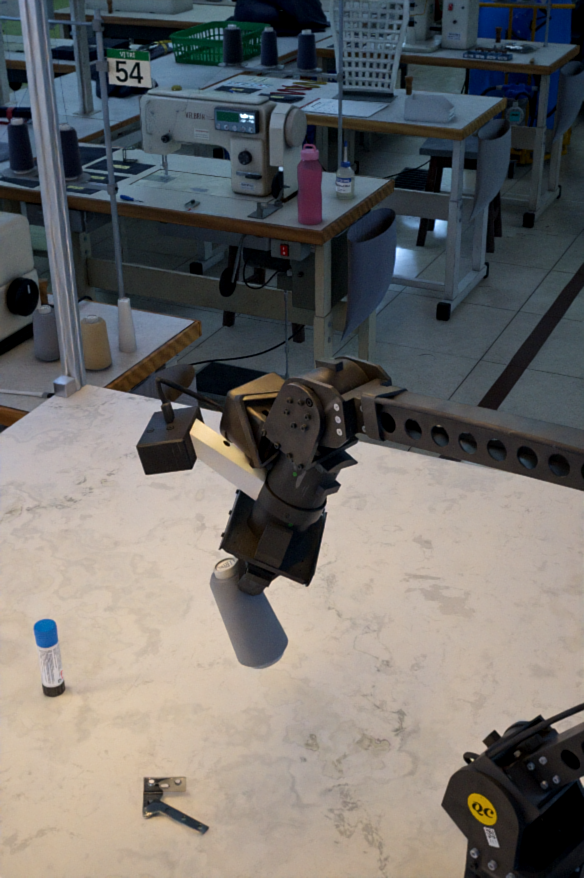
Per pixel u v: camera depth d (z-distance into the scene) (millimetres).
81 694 1338
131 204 3452
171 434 1040
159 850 1137
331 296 3571
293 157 3451
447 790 1007
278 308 3918
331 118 4367
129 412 1951
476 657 1385
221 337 4440
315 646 1408
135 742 1268
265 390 1064
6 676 1367
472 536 1611
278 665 1378
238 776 1222
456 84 8255
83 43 4334
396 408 924
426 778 1216
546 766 945
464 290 4676
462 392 4004
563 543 1593
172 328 2641
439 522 1643
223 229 3343
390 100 4569
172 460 1038
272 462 1073
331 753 1250
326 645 1409
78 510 1684
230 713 1307
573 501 1687
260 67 3532
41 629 1293
